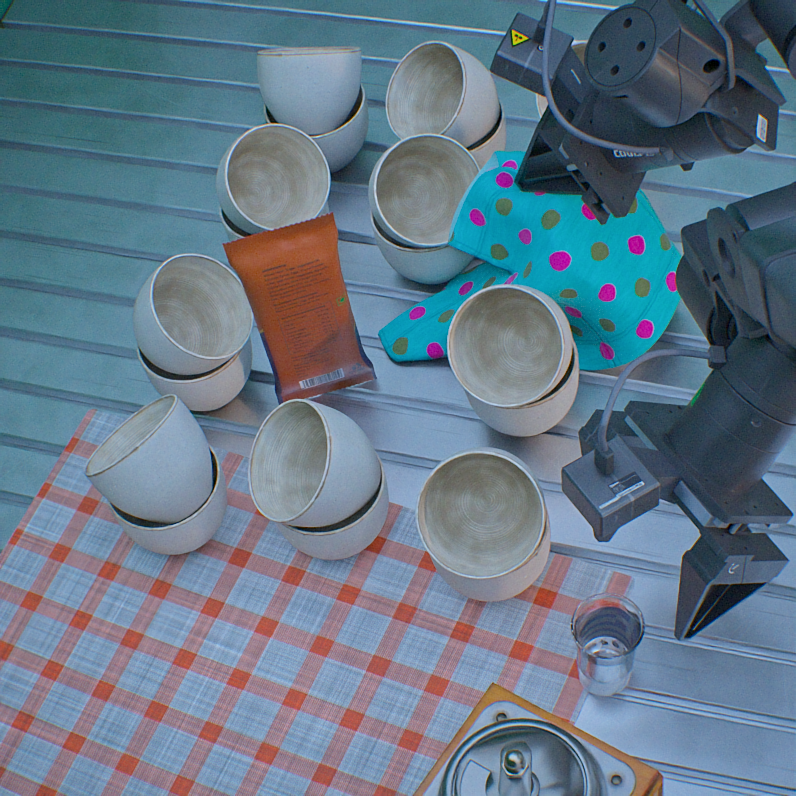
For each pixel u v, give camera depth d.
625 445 1.051
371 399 1.386
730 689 1.193
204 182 1.530
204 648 1.269
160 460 1.218
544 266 1.290
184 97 1.594
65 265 1.499
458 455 1.170
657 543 1.267
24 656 1.285
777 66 1.514
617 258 1.295
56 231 1.523
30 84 1.636
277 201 1.431
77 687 1.265
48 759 1.234
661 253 1.315
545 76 1.151
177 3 1.678
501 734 1.024
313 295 1.263
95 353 1.440
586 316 1.325
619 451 1.049
